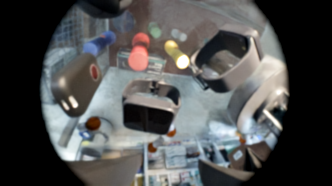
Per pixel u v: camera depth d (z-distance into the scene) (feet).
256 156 0.774
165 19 1.730
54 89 0.204
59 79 0.208
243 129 0.668
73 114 0.246
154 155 5.187
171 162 5.353
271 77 0.457
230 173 0.191
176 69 2.274
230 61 2.364
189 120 5.736
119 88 4.024
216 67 0.895
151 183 4.131
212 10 1.737
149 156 5.107
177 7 1.652
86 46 0.652
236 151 4.903
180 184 4.530
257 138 4.991
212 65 0.949
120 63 1.731
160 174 4.440
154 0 1.552
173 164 5.290
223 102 5.380
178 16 1.731
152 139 5.884
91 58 0.348
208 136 6.780
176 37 1.755
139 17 1.656
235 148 4.997
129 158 0.268
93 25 2.588
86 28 2.391
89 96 0.307
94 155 3.948
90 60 0.339
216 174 0.225
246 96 0.530
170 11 1.673
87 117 4.568
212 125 6.381
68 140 0.791
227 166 5.582
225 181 0.189
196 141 6.275
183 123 5.799
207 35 1.975
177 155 5.472
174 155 5.449
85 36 2.487
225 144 5.750
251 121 0.633
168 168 5.165
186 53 2.114
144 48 0.759
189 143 6.015
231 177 0.176
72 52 1.534
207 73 2.017
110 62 1.979
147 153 5.489
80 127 0.528
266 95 0.520
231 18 1.850
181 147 5.779
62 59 1.274
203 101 5.100
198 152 5.721
